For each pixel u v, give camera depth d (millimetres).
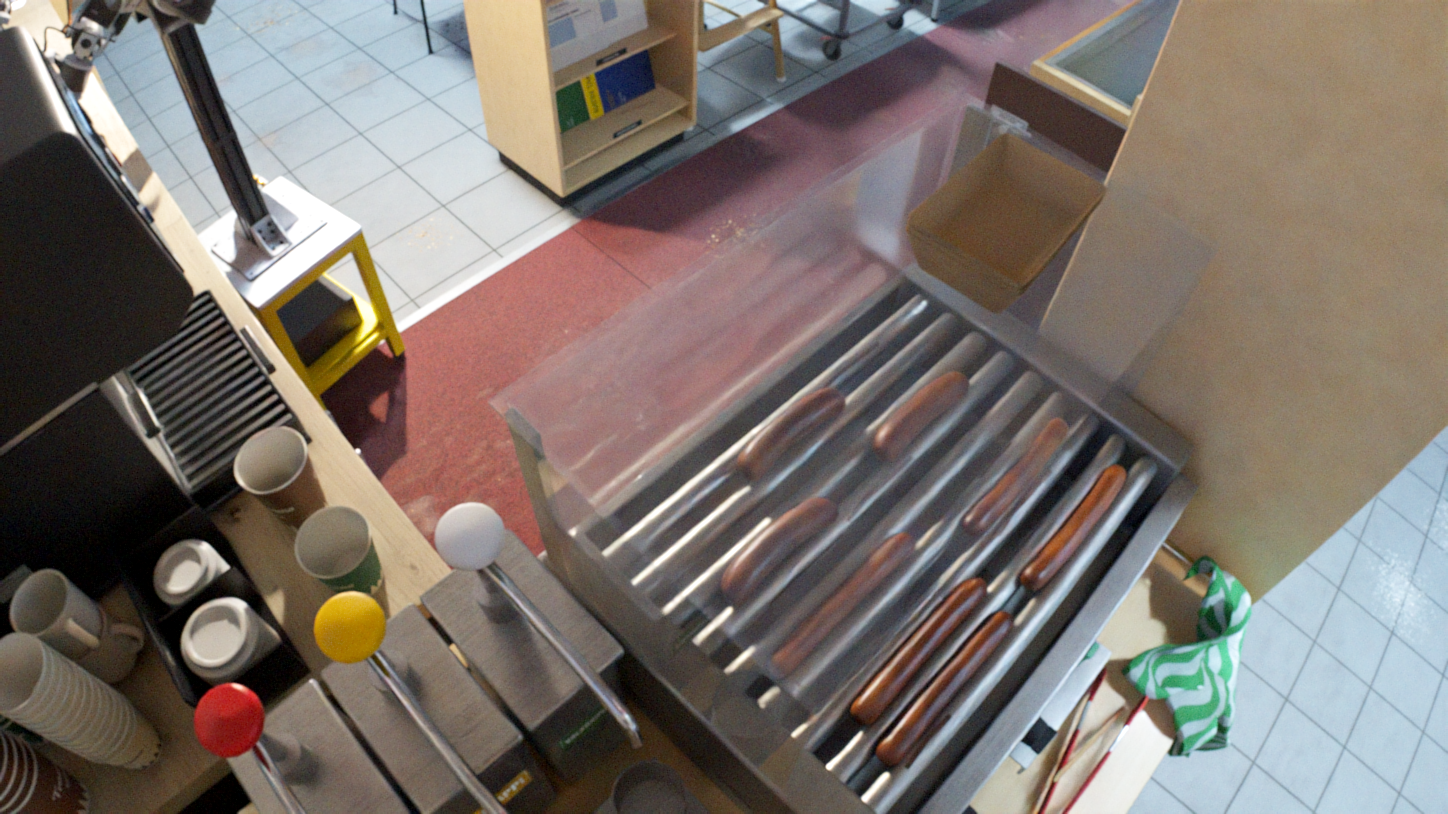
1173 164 725
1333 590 1931
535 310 2402
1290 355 731
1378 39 524
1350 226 623
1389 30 513
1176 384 854
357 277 2465
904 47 3372
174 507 907
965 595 726
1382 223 598
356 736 608
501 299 2424
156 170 2794
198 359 1052
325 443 1044
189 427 985
